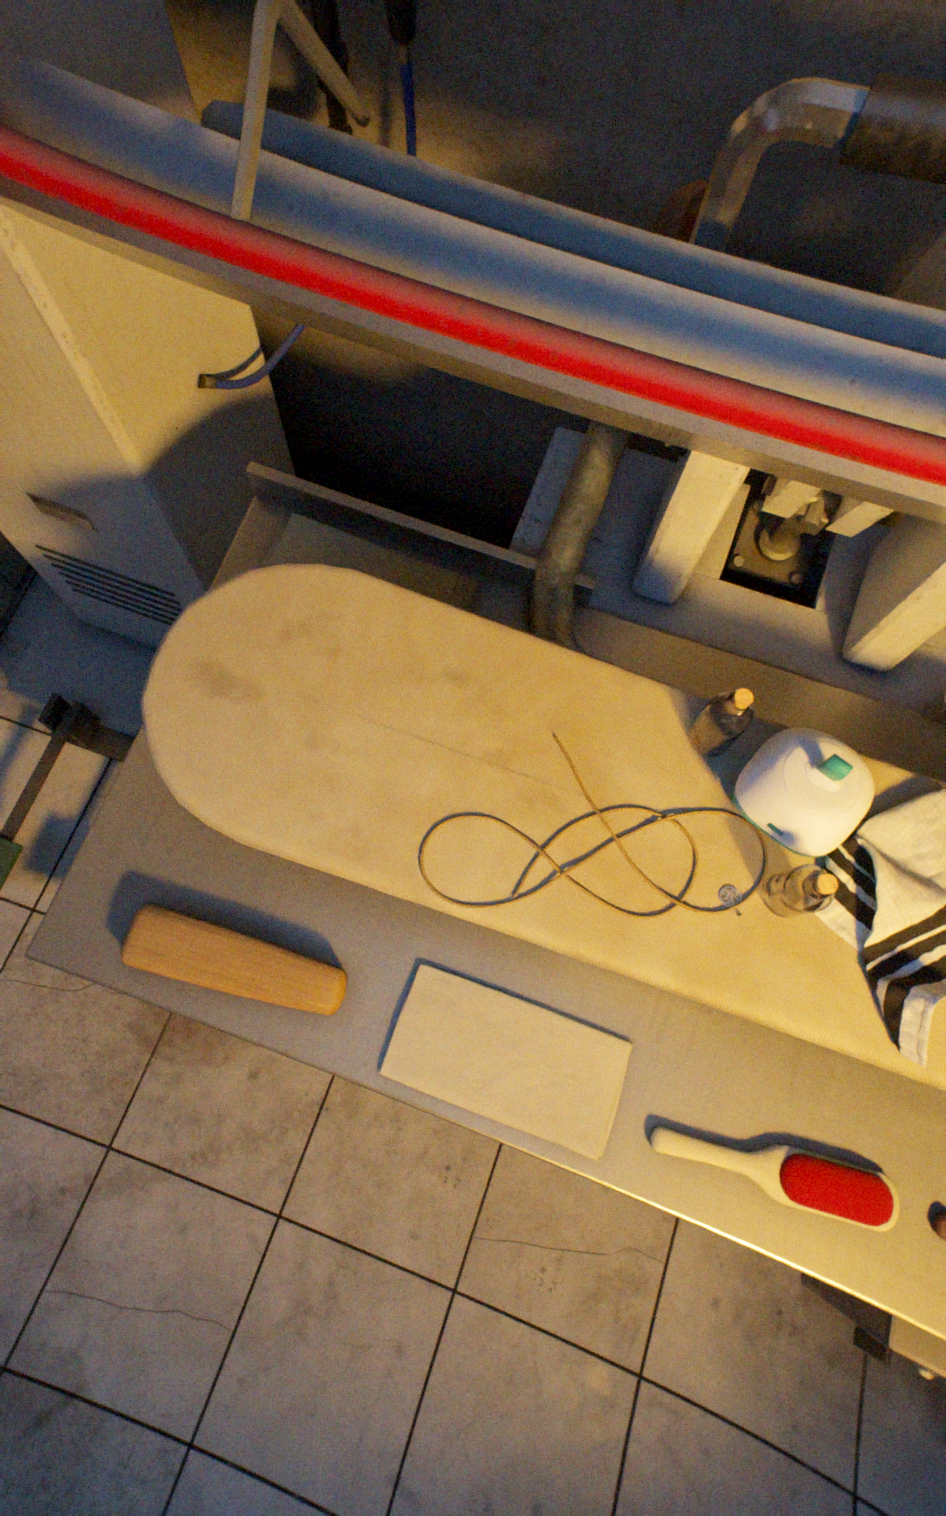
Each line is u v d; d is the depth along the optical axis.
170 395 1.154
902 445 0.341
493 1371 1.604
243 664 0.886
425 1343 1.613
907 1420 1.600
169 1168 1.685
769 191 1.137
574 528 1.080
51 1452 1.579
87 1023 1.754
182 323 1.128
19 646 1.965
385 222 0.402
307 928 1.012
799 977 0.809
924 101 0.392
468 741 0.865
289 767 0.857
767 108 0.407
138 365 1.068
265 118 0.442
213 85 1.292
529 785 0.853
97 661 1.839
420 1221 1.663
